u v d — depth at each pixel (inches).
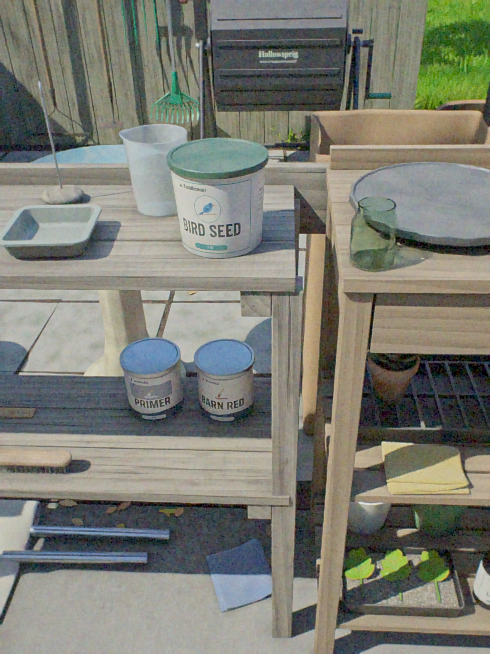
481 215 29.58
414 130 59.59
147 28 131.47
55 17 131.20
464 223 28.90
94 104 141.44
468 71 184.99
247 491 39.04
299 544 55.73
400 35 129.63
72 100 141.15
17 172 39.45
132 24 131.17
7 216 35.84
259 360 78.02
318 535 50.03
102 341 82.18
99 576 53.52
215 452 41.88
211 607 50.94
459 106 160.39
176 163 29.17
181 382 44.65
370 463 37.67
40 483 39.96
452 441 38.63
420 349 29.26
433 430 38.05
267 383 47.76
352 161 37.30
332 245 38.55
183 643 48.51
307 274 65.42
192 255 31.36
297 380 33.18
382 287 27.03
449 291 26.96
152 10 129.39
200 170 28.14
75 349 80.83
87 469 40.87
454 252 28.58
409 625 43.68
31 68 137.50
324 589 41.11
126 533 55.91
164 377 42.35
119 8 129.53
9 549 54.64
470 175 33.80
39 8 130.35
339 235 30.29
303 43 104.25
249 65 106.97
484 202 30.83
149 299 90.69
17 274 30.14
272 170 38.47
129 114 142.32
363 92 136.72
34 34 133.38
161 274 29.82
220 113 141.07
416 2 125.91
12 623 50.18
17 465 39.94
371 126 59.97
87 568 54.20
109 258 31.29
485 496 35.40
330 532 37.55
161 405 43.51
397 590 44.77
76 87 139.42
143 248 32.12
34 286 30.42
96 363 74.81
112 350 68.32
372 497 35.71
